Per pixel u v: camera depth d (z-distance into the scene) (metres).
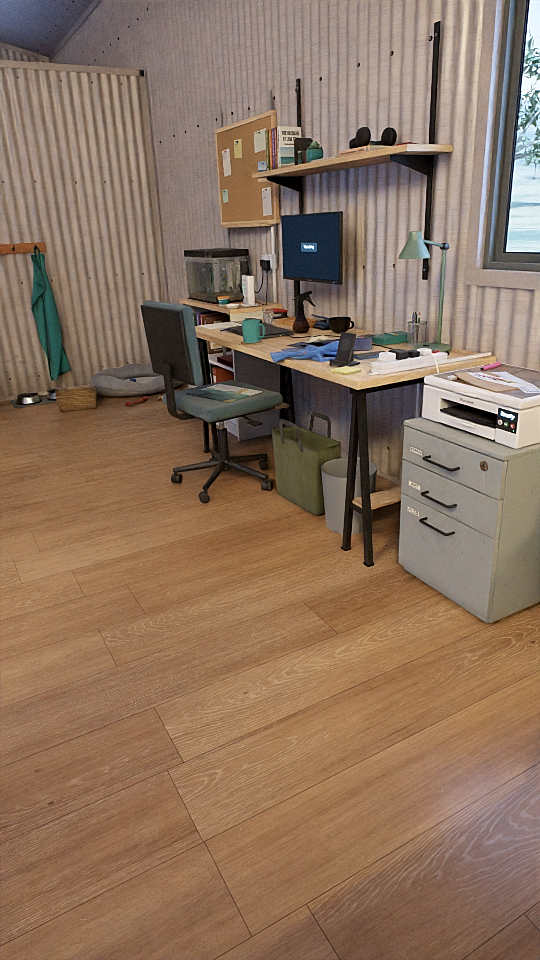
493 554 1.911
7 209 4.703
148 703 1.768
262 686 1.814
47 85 4.568
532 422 1.825
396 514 2.833
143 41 4.733
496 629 2.018
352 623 2.080
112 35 5.271
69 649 2.012
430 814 1.403
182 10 4.096
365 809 1.421
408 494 2.212
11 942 1.185
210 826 1.397
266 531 2.729
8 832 1.404
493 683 1.786
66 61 6.634
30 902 1.255
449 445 1.975
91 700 1.789
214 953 1.153
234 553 2.557
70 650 2.007
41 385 5.220
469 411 2.024
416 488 2.164
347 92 2.853
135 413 4.574
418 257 2.304
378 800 1.442
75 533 2.788
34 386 5.185
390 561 2.446
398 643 1.972
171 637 2.049
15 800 1.483
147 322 2.919
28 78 4.512
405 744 1.592
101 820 1.423
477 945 1.147
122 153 4.962
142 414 4.542
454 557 2.070
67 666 1.934
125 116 4.896
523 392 1.857
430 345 2.539
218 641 2.019
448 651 1.925
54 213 4.855
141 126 4.959
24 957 1.160
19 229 4.773
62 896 1.264
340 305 3.259
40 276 4.801
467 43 2.254
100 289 5.210
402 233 2.749
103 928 1.202
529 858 1.297
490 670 1.837
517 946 1.143
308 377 3.722
